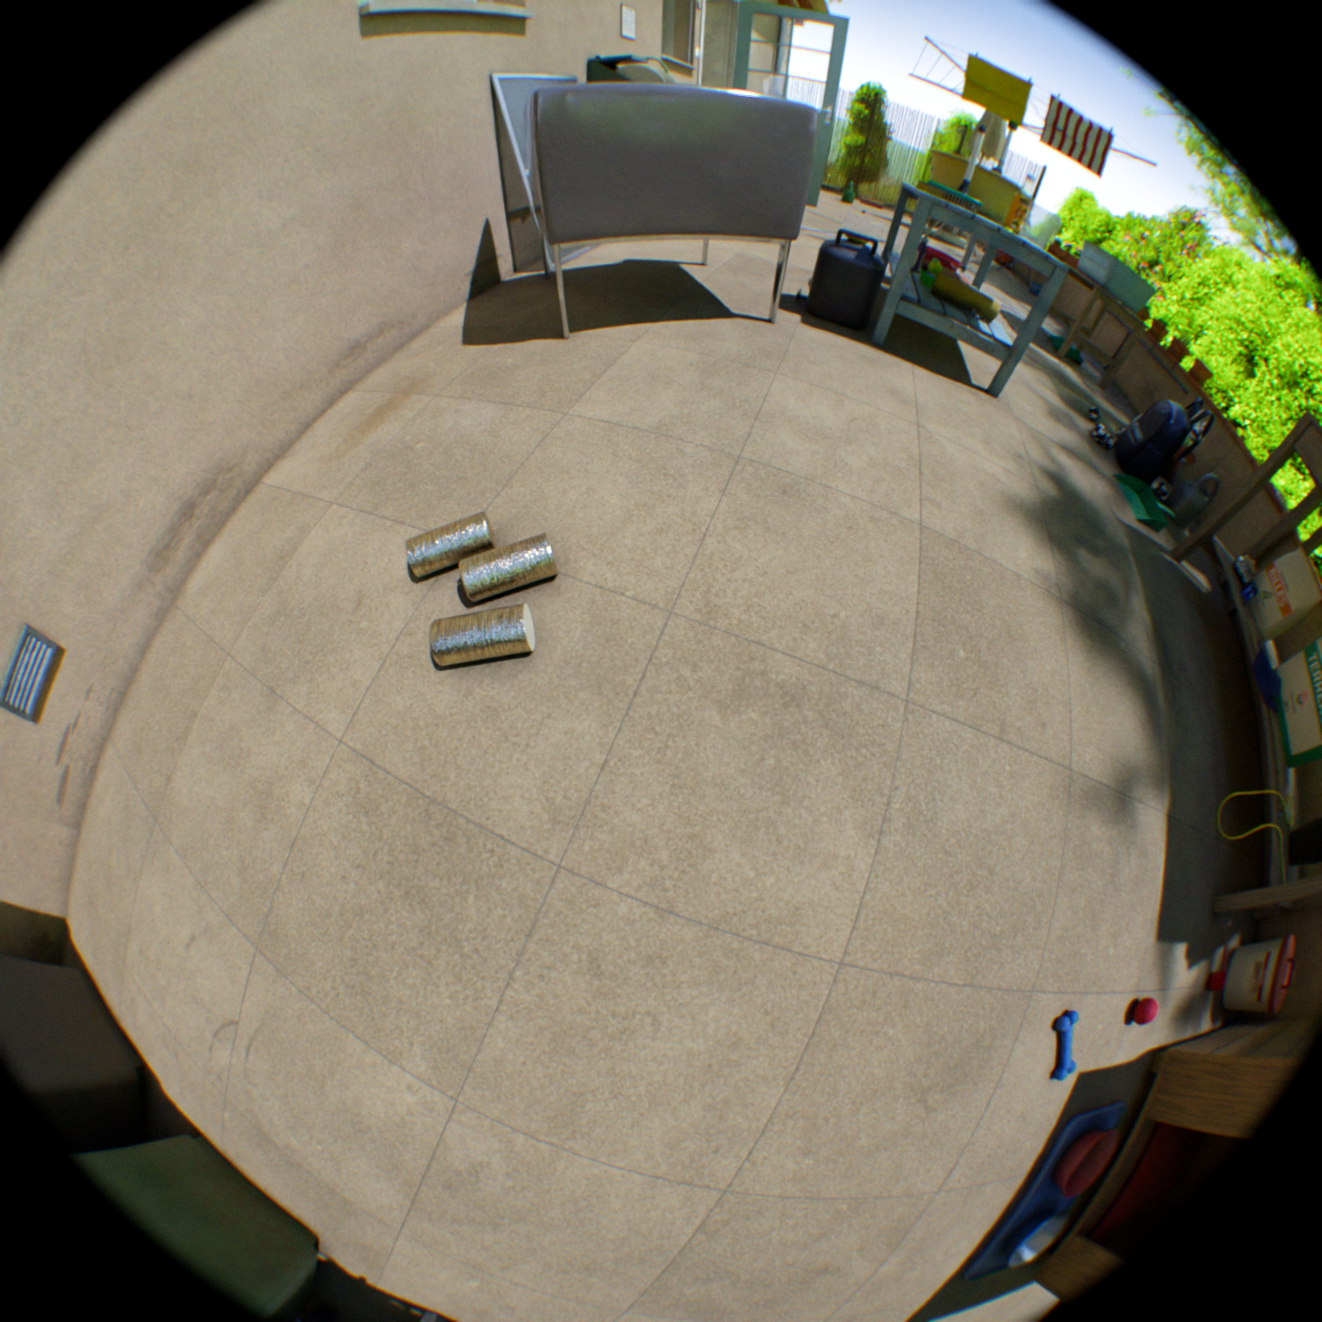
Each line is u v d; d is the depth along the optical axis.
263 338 0.639
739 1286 0.196
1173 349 0.909
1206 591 0.785
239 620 0.662
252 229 0.412
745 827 0.543
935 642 0.658
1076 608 0.704
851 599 0.687
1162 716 0.594
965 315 0.962
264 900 0.460
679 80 1.175
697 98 0.446
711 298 1.188
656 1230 0.276
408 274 0.933
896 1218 0.243
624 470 0.798
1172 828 0.485
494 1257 0.220
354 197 0.585
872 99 2.119
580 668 0.631
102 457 0.372
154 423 0.472
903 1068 0.386
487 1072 0.394
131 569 0.543
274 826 0.511
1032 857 0.504
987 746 0.583
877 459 0.842
